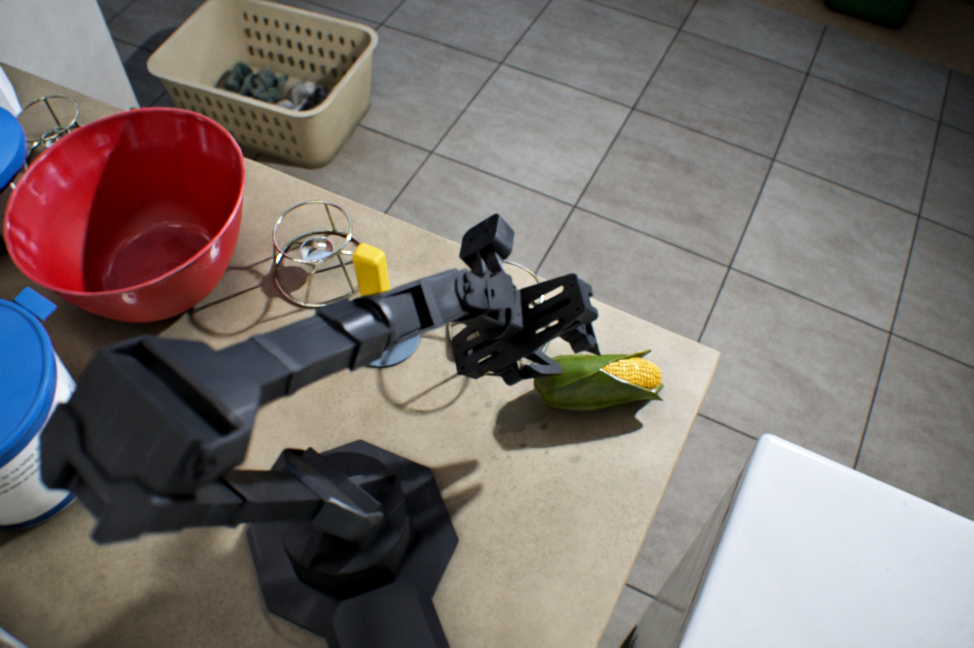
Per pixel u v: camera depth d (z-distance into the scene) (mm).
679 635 907
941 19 2811
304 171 2359
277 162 2380
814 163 2392
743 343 2045
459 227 2245
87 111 1211
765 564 887
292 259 959
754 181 2348
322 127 2221
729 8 2806
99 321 1000
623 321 1003
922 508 920
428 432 921
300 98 2447
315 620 796
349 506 691
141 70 2618
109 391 455
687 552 1259
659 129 2460
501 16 2759
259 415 931
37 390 755
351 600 764
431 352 978
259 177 1131
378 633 747
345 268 988
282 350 544
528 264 2177
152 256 1049
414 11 2774
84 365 965
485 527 861
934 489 1826
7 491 772
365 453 896
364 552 762
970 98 2575
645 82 2577
